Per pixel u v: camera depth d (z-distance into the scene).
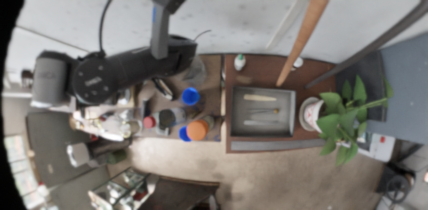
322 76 0.350
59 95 0.052
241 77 0.539
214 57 0.539
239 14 0.282
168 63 0.207
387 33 0.077
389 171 1.178
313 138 0.539
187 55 0.250
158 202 0.937
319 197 1.469
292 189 1.469
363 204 1.469
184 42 0.226
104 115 0.492
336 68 0.262
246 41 0.442
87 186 0.865
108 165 1.469
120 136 0.769
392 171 1.084
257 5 0.242
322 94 0.294
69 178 0.569
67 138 0.734
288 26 0.309
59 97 0.052
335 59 0.507
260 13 0.273
